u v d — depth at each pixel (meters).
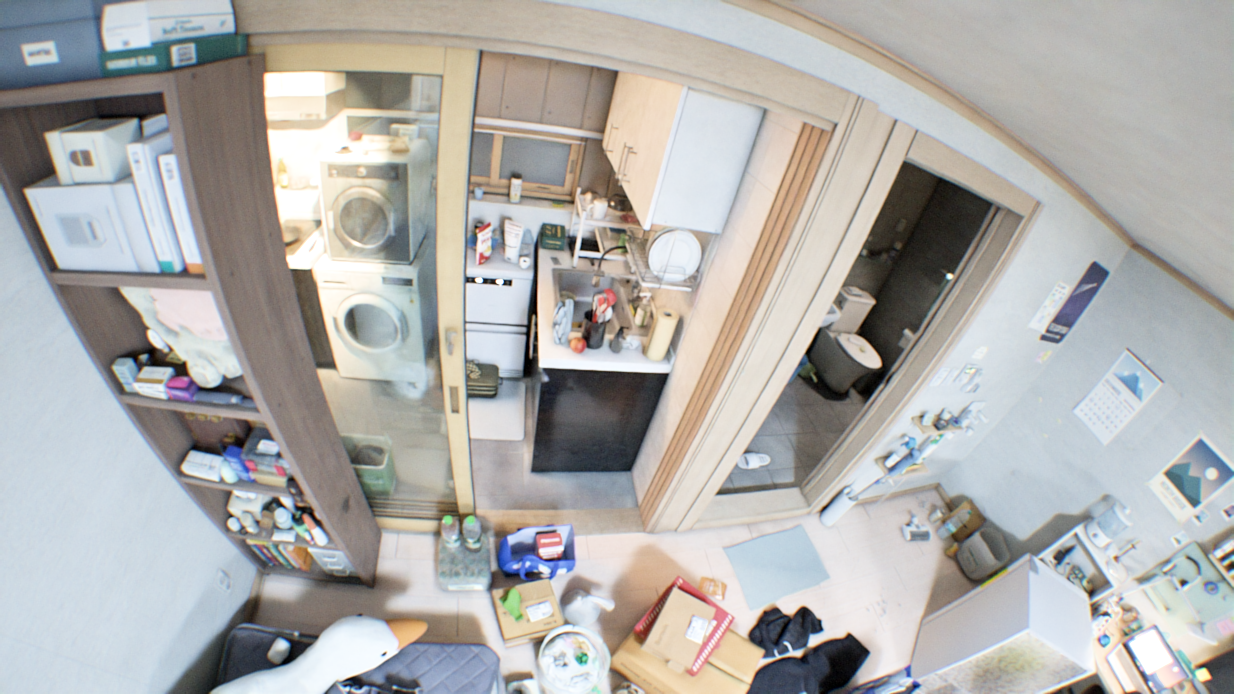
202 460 0.983
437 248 1.016
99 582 0.559
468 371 2.571
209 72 0.467
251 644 1.018
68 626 0.434
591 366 1.889
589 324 1.852
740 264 1.444
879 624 1.918
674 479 1.861
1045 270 1.507
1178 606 1.029
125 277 0.547
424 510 1.852
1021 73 0.471
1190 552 1.053
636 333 2.105
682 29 0.783
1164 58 0.183
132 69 0.365
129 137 0.471
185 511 0.982
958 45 0.519
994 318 1.637
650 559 2.063
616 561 2.016
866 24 0.670
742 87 0.875
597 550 2.043
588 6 0.725
